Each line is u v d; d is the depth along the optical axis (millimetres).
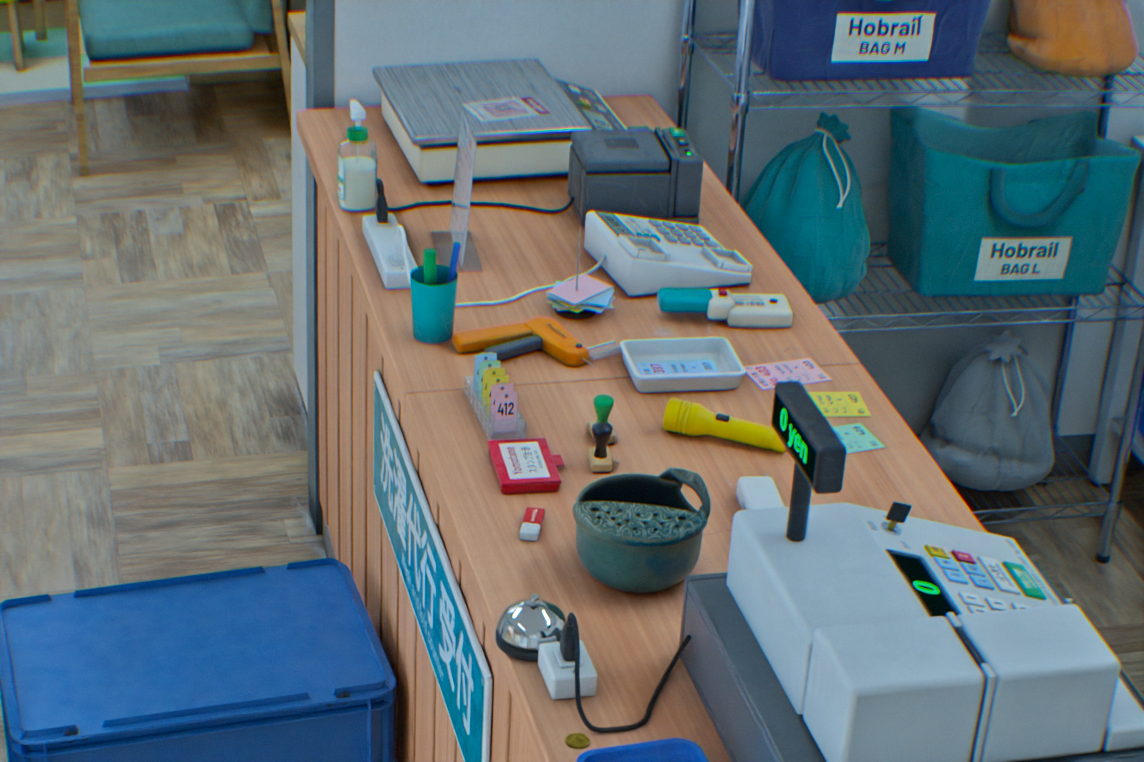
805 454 2226
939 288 4043
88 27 5706
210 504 4459
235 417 4758
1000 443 4284
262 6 5720
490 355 2930
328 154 3659
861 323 4378
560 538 2683
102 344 5024
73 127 6144
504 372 2900
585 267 3322
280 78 6497
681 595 2592
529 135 3520
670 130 3474
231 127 6161
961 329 4439
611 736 2364
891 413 2986
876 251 4287
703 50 3829
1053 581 4364
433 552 3039
